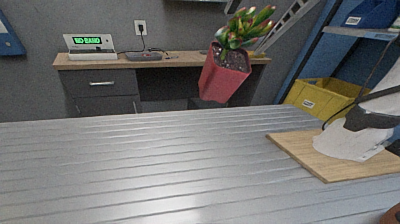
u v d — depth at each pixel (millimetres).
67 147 539
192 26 1361
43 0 1098
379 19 1050
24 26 1176
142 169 474
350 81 1408
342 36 1376
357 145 464
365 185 450
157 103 1851
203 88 250
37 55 1318
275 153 539
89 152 522
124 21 1257
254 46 1574
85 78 1183
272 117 712
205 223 373
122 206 387
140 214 374
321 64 1563
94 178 446
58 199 408
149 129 624
